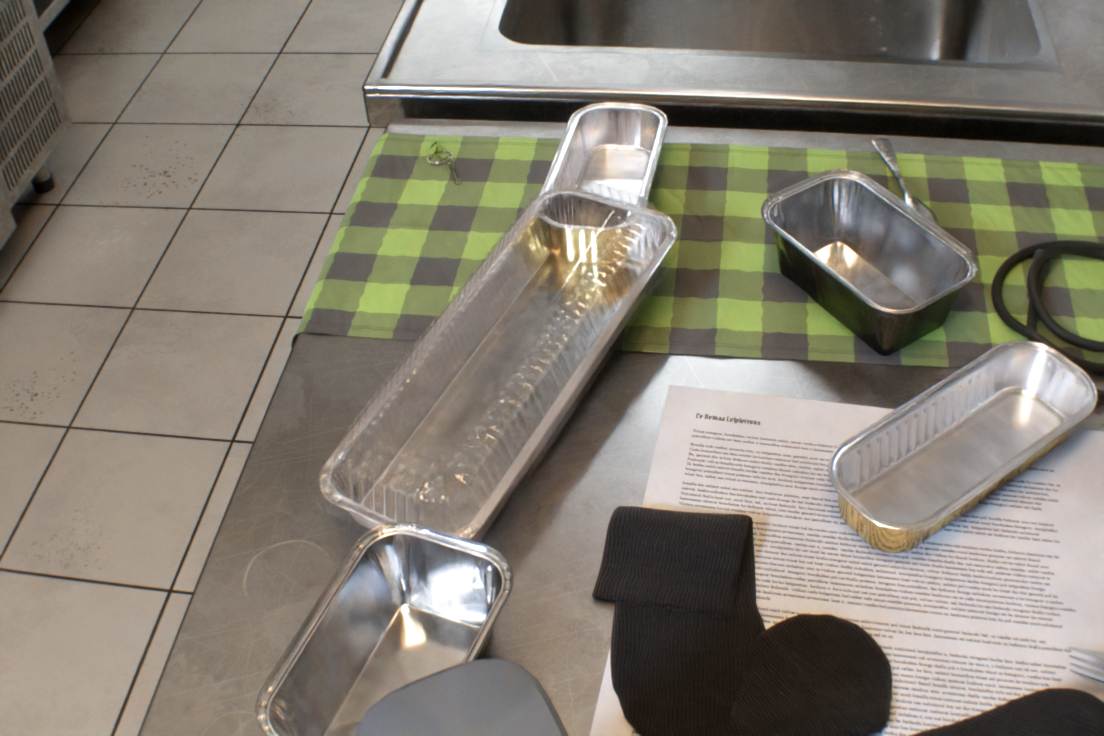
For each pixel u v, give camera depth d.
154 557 1.883
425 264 0.990
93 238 2.478
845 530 0.779
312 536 0.800
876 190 0.938
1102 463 0.803
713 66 1.161
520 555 0.781
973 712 0.679
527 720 0.505
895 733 0.674
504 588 0.697
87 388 2.162
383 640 0.739
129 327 2.274
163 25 3.110
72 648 1.766
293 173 2.595
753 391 0.871
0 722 1.676
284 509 0.817
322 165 2.609
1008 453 0.814
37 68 2.422
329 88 2.829
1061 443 0.813
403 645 0.736
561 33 1.637
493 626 0.721
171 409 2.114
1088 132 1.079
